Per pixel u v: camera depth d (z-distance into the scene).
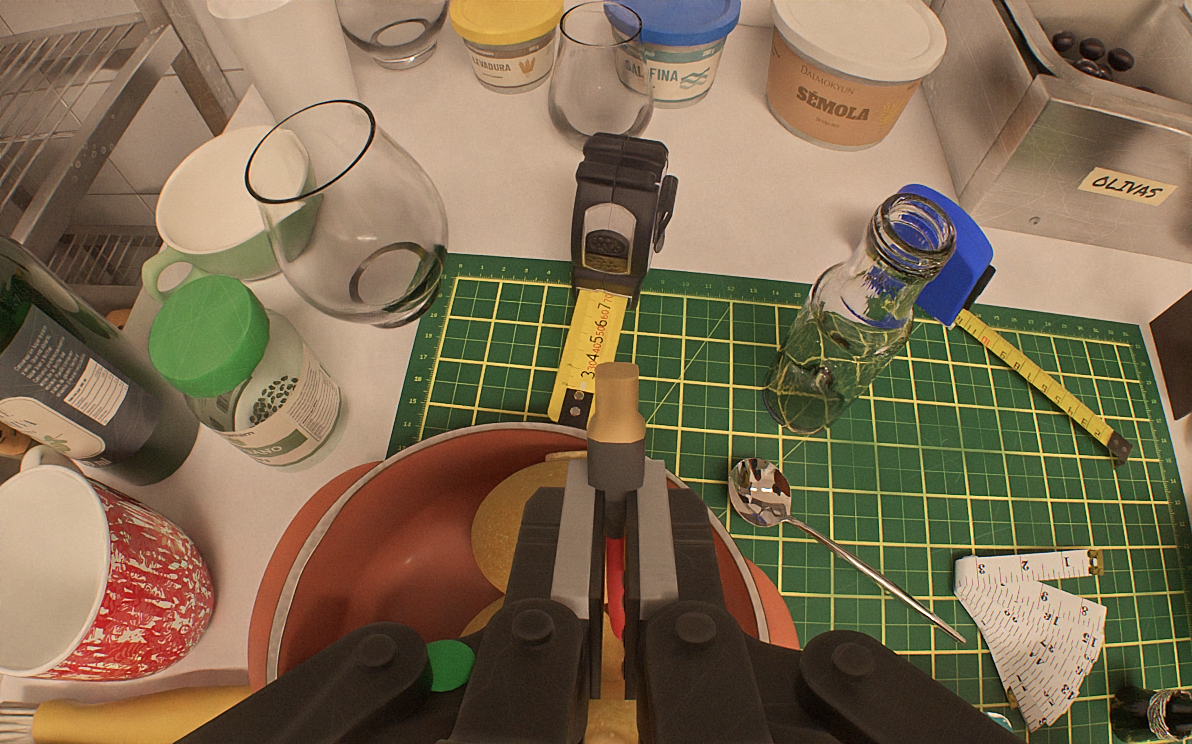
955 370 0.317
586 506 0.098
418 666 0.067
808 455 0.298
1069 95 0.273
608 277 0.318
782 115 0.400
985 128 0.340
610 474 0.101
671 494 0.107
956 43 0.373
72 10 0.498
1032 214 0.348
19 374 0.195
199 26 0.523
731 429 0.306
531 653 0.070
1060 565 0.255
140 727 0.218
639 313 0.338
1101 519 0.274
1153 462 0.286
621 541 0.111
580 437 0.232
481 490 0.275
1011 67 0.307
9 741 0.210
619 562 0.113
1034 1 0.362
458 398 0.317
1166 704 0.201
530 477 0.204
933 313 0.329
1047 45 0.288
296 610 0.207
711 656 0.068
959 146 0.374
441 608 0.260
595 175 0.283
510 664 0.068
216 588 0.275
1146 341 0.326
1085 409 0.294
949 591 0.264
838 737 0.061
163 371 0.217
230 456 0.307
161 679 0.253
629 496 0.100
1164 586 0.254
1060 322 0.330
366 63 0.453
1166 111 0.268
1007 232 0.366
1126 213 0.328
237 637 0.264
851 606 0.264
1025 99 0.295
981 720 0.056
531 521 0.101
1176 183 0.296
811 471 0.295
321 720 0.060
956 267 0.296
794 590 0.269
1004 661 0.244
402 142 0.408
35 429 0.219
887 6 0.356
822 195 0.380
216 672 0.256
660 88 0.397
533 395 0.317
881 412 0.308
